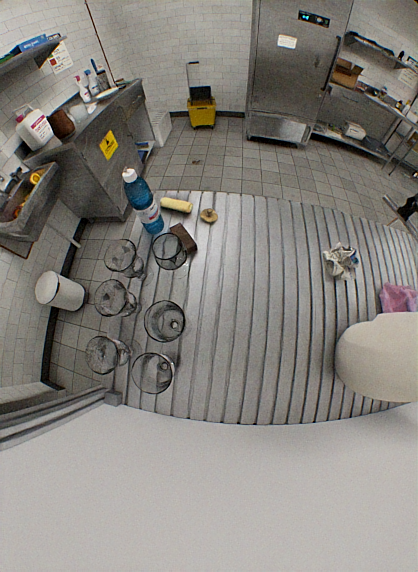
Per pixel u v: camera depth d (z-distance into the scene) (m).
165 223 0.592
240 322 0.492
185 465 0.230
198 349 0.480
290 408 0.417
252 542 0.077
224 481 0.193
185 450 0.278
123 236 1.531
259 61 0.841
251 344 0.474
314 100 1.066
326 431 0.332
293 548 0.058
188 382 0.457
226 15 0.624
